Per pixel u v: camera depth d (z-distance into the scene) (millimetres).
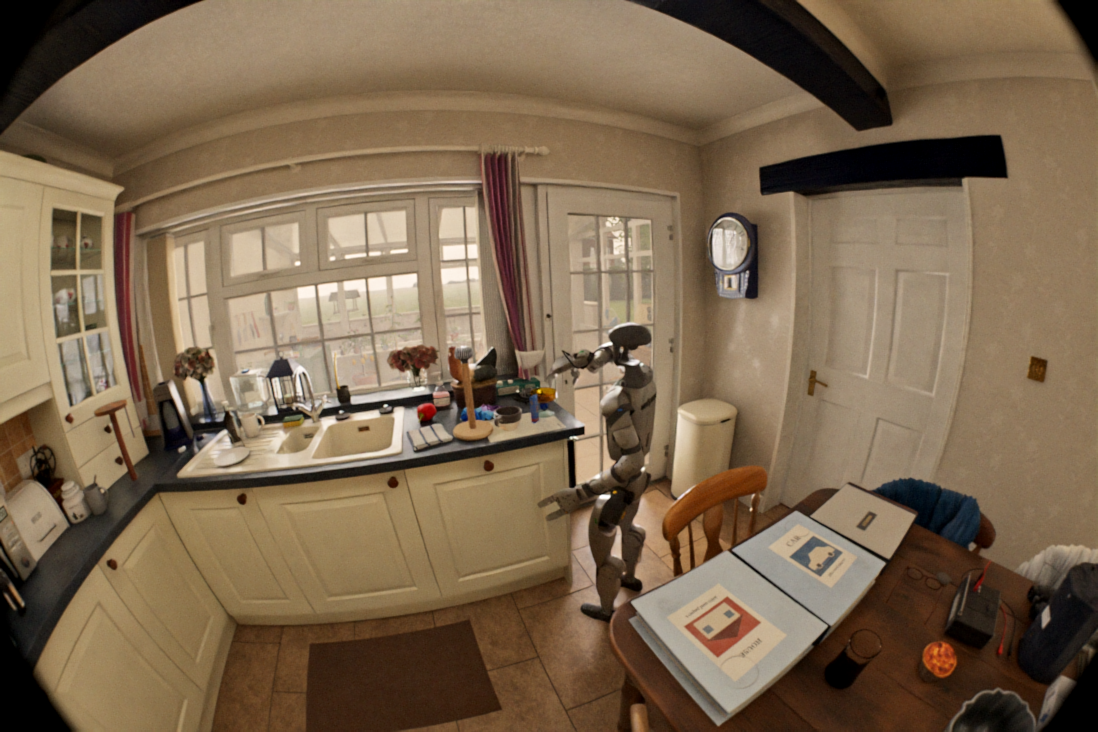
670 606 596
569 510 1127
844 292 1480
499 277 1604
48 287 331
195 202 1036
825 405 1665
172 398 1013
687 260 2136
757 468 1060
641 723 338
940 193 864
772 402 1835
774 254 1691
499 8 809
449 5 756
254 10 461
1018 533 463
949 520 593
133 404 853
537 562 1451
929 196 921
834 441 1607
